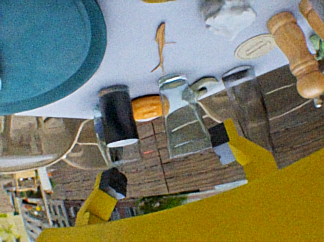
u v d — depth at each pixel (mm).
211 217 64
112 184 125
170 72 367
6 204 5654
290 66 235
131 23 210
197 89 435
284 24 223
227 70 413
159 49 281
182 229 67
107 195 127
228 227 58
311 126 978
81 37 201
